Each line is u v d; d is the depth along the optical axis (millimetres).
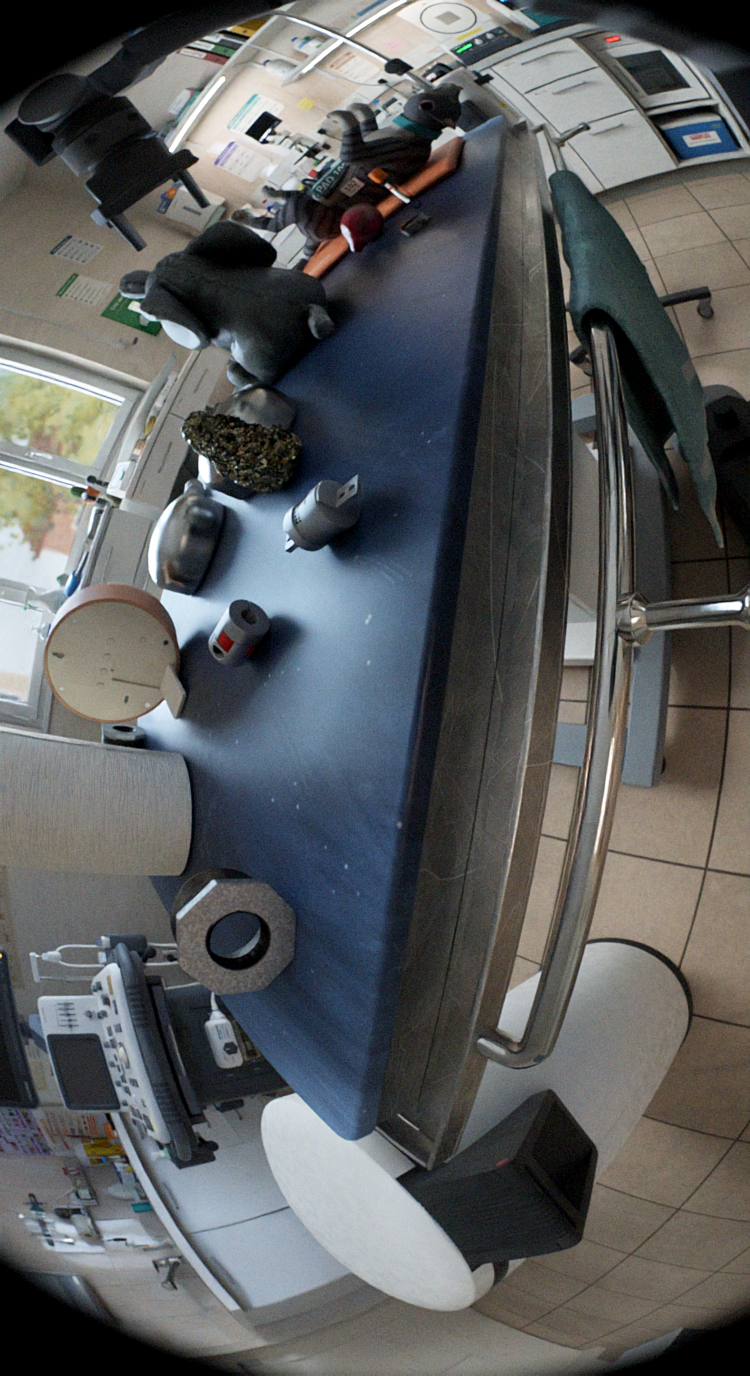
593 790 153
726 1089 450
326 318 321
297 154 1016
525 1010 489
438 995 183
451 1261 123
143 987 675
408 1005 169
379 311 279
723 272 667
